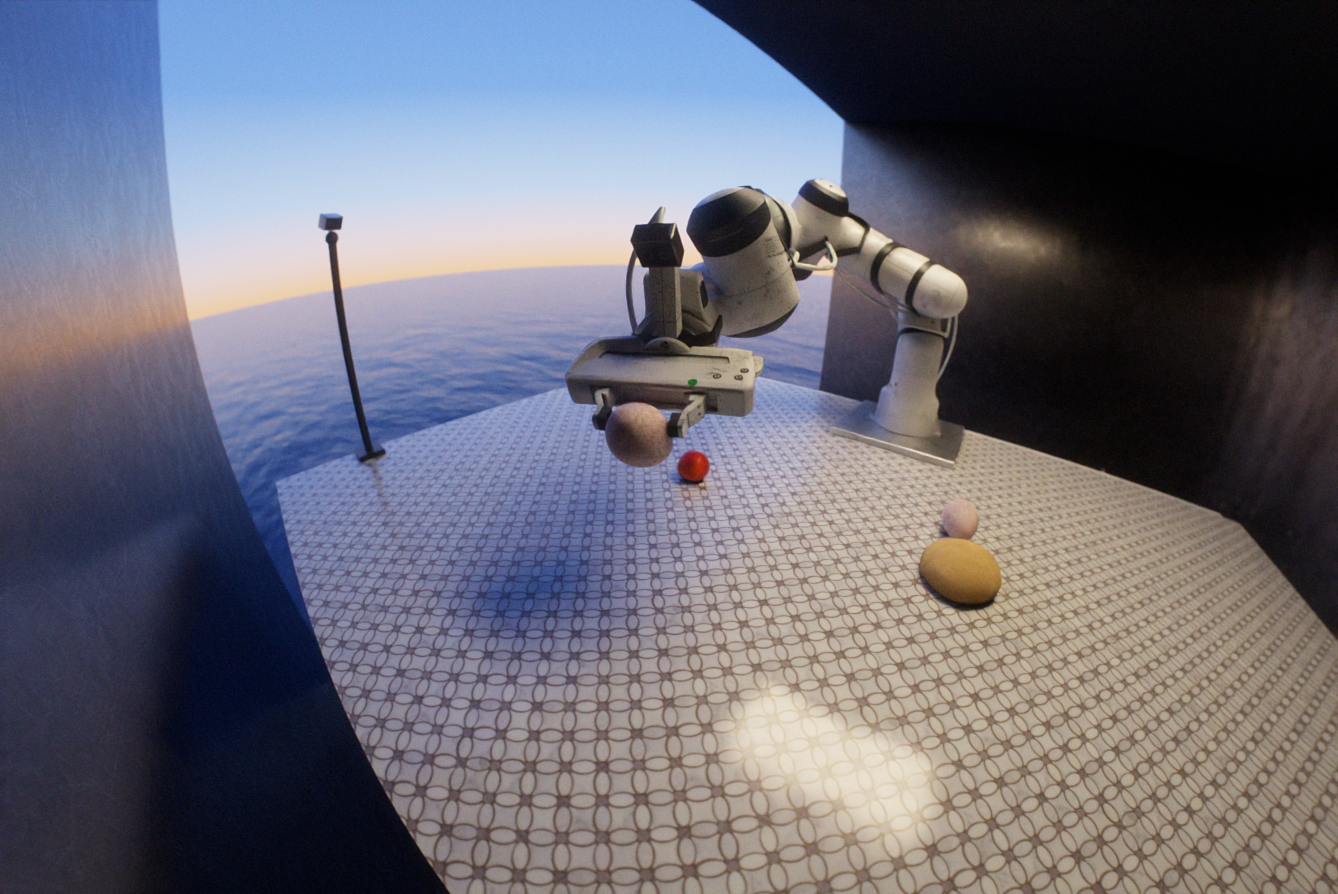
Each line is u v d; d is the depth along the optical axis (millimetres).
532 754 303
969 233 2434
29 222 99
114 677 118
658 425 383
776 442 926
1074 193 1892
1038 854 199
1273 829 132
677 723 344
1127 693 313
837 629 451
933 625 448
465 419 992
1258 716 226
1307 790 141
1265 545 1075
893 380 957
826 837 247
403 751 280
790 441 934
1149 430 2014
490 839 231
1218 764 203
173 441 360
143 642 162
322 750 461
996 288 2450
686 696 372
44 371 117
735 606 485
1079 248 2002
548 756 304
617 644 426
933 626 447
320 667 818
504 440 885
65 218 137
